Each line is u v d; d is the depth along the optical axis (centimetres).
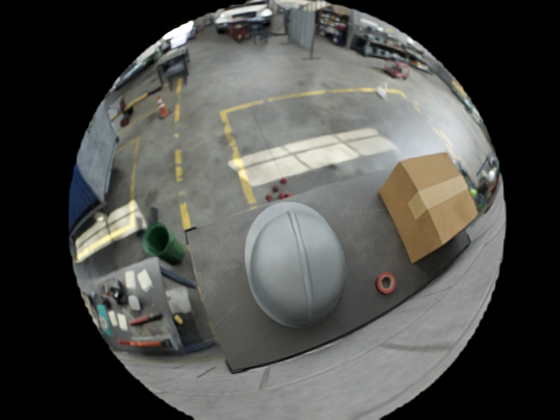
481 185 203.9
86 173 150.2
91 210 196.4
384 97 369.2
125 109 308.0
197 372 48.6
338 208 61.7
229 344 46.2
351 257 56.2
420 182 47.5
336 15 406.0
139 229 236.5
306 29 364.8
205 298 50.7
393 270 54.8
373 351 27.0
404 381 11.7
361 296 52.1
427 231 46.2
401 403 6.9
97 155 181.8
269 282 41.1
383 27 358.7
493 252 22.5
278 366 41.0
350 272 54.6
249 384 30.2
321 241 43.2
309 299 38.9
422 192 46.3
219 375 42.3
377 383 15.0
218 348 139.8
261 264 42.7
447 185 47.9
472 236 69.4
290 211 47.0
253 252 46.8
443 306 26.0
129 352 103.6
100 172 197.5
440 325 19.5
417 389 7.8
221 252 55.8
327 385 20.8
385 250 57.1
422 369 11.7
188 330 183.2
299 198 62.6
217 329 47.7
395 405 7.3
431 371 9.8
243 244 56.8
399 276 54.1
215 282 52.6
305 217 46.4
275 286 40.6
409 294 51.9
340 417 10.2
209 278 52.9
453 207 45.2
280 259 41.3
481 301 13.0
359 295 52.2
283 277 40.4
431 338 17.8
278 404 18.1
